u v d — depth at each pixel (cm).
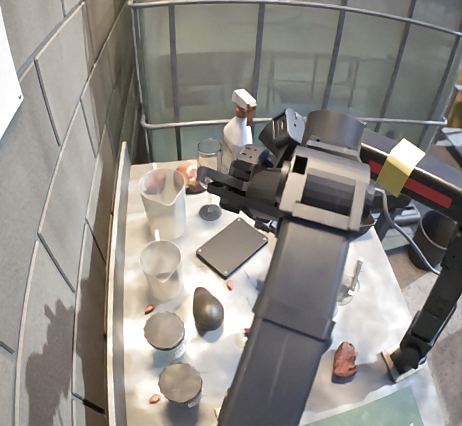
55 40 54.0
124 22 133.9
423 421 54.6
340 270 22.8
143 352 65.9
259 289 76.8
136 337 68.0
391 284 77.7
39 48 47.9
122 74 133.1
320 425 54.9
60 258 56.4
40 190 49.7
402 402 56.7
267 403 19.7
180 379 52.7
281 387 20.1
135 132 169.1
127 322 70.2
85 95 77.4
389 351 65.4
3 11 32.5
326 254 23.2
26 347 37.7
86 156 78.4
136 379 62.0
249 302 74.6
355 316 72.3
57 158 59.5
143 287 76.0
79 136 72.8
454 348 150.9
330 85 102.9
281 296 22.3
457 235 36.6
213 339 68.7
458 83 245.8
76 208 68.6
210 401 59.9
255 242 83.2
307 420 57.3
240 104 80.0
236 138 86.7
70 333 55.5
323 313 21.7
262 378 20.4
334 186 24.6
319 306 21.9
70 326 56.2
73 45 65.4
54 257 53.6
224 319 71.8
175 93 98.8
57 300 52.1
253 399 19.9
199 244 84.4
